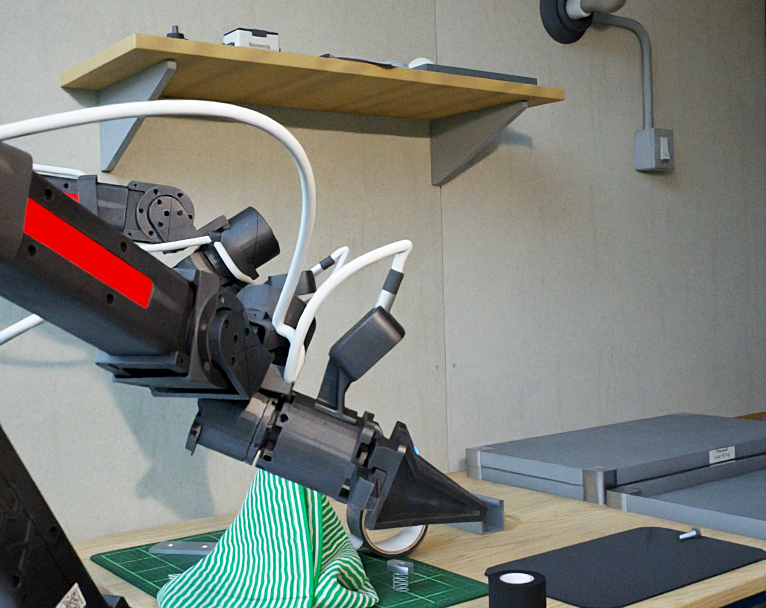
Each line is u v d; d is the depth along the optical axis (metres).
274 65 1.263
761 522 1.252
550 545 1.259
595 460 1.557
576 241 1.968
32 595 0.463
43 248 0.474
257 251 1.066
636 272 2.076
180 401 1.461
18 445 1.321
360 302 1.655
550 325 1.923
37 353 1.337
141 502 1.424
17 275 0.474
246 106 1.529
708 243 2.225
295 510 1.038
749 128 2.324
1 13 1.310
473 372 1.803
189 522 1.439
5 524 0.448
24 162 0.461
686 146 2.180
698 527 1.324
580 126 1.977
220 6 1.503
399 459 0.631
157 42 1.164
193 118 1.476
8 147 0.456
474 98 1.538
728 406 2.267
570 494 1.520
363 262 0.635
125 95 1.310
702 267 2.211
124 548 1.293
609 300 2.025
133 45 1.150
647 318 2.097
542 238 1.911
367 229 1.664
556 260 1.934
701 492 1.527
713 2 2.244
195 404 1.475
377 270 1.676
